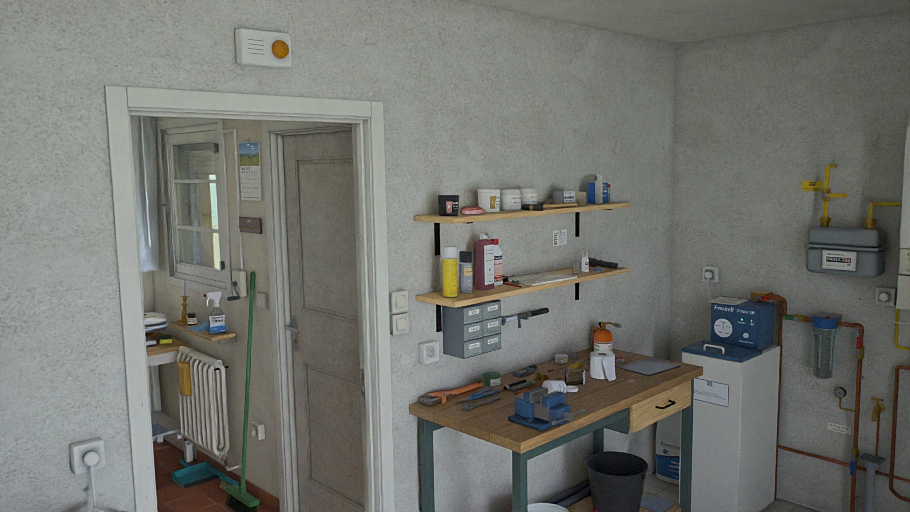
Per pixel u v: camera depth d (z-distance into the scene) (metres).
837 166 3.597
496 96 3.162
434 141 2.931
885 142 3.435
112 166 2.071
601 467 3.510
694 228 4.177
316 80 2.529
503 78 3.184
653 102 4.039
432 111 2.911
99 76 2.040
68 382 2.043
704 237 4.138
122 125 2.081
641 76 3.936
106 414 2.122
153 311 4.900
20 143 1.918
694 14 3.316
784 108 3.753
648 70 3.979
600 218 3.770
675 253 4.279
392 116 2.773
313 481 3.748
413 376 2.947
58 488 2.046
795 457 3.884
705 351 3.674
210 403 4.093
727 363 3.581
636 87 3.910
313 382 3.659
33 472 1.998
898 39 3.357
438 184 2.963
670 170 4.219
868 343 3.572
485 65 3.100
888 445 3.551
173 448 4.828
